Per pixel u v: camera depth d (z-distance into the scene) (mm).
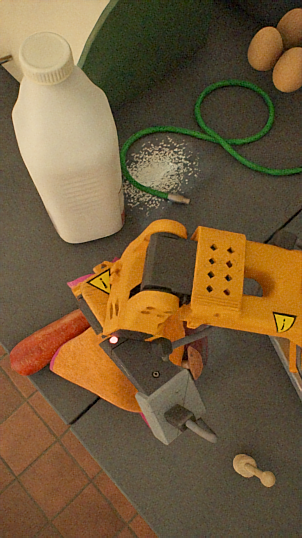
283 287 247
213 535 442
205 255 236
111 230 525
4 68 623
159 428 263
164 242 238
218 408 481
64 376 462
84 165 380
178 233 242
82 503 1260
